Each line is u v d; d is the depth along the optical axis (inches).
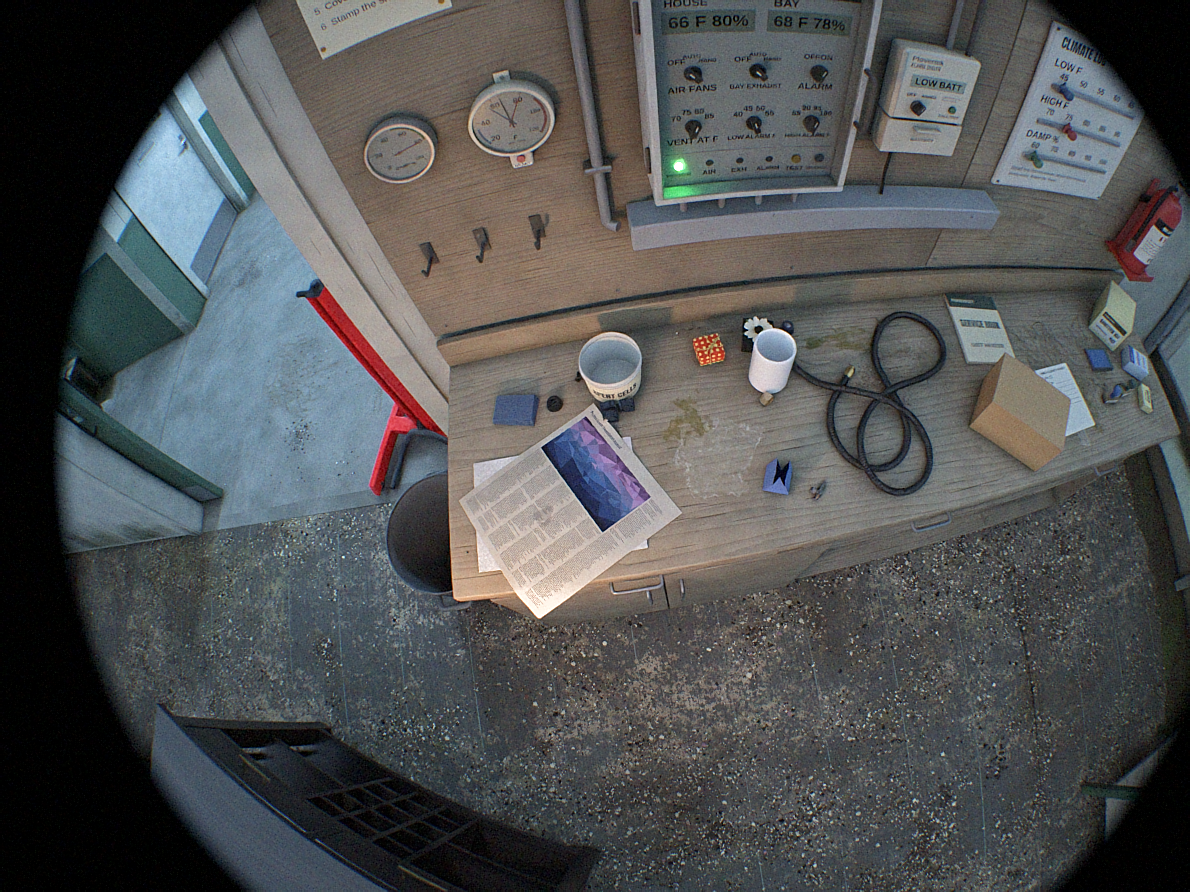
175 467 69.53
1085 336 47.74
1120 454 41.71
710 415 45.95
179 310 96.99
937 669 66.53
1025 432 39.14
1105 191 34.94
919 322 48.89
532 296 44.18
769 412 45.76
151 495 66.97
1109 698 59.18
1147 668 59.51
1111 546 70.07
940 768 60.25
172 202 90.74
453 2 19.43
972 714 62.94
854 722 64.87
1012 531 73.48
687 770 64.04
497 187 32.89
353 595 75.68
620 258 41.86
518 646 72.09
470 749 66.02
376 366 63.18
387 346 46.28
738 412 45.92
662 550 41.65
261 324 101.41
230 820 30.11
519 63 24.38
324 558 78.22
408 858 39.27
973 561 72.37
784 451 44.29
